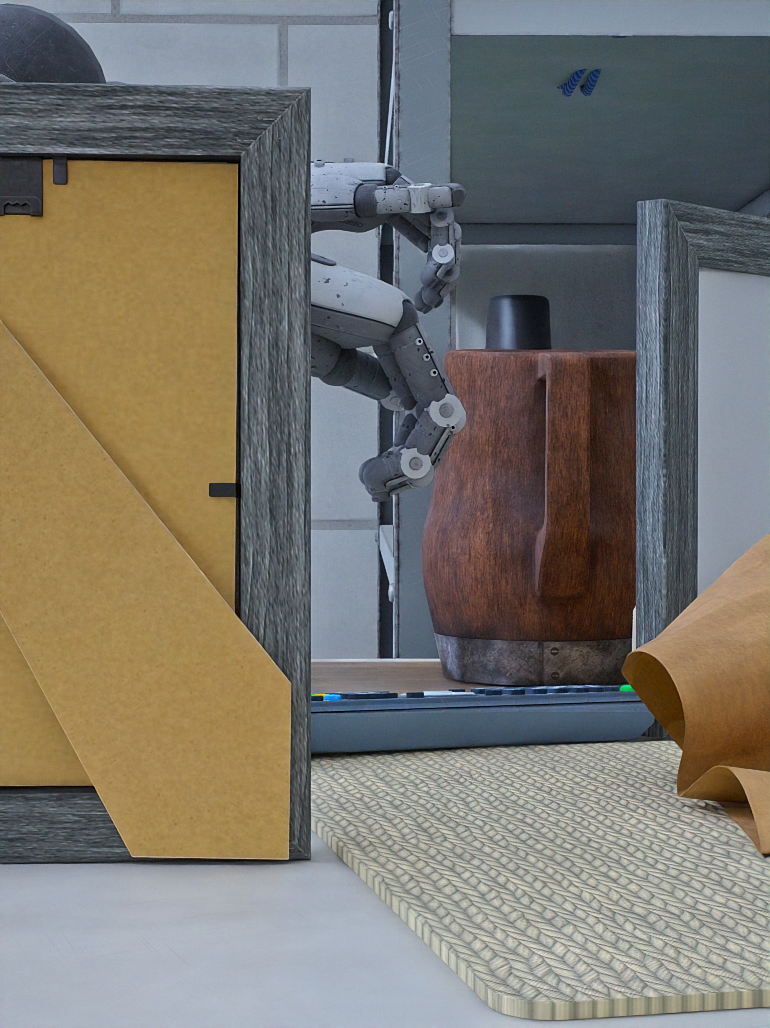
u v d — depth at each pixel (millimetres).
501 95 1664
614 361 981
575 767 698
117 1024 385
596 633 971
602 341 2559
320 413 2556
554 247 2555
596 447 973
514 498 970
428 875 510
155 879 522
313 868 537
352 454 2558
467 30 1313
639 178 2131
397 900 480
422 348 716
